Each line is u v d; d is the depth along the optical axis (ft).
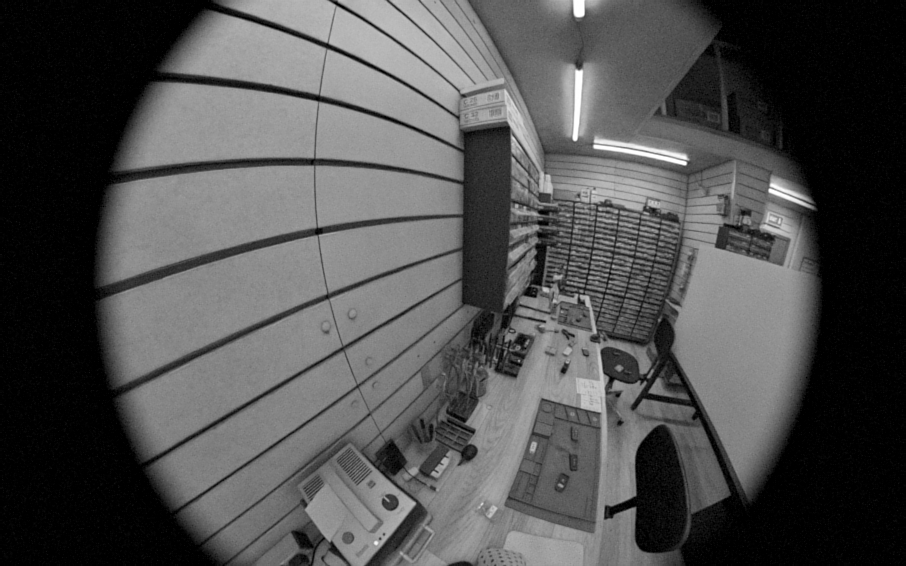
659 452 0.974
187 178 0.204
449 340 2.123
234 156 0.328
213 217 0.323
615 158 5.392
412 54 0.817
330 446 0.870
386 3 0.467
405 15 0.611
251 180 0.418
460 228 1.900
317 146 0.616
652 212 5.217
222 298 0.391
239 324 0.458
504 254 1.785
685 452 1.852
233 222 0.396
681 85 2.420
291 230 0.627
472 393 2.463
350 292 0.975
